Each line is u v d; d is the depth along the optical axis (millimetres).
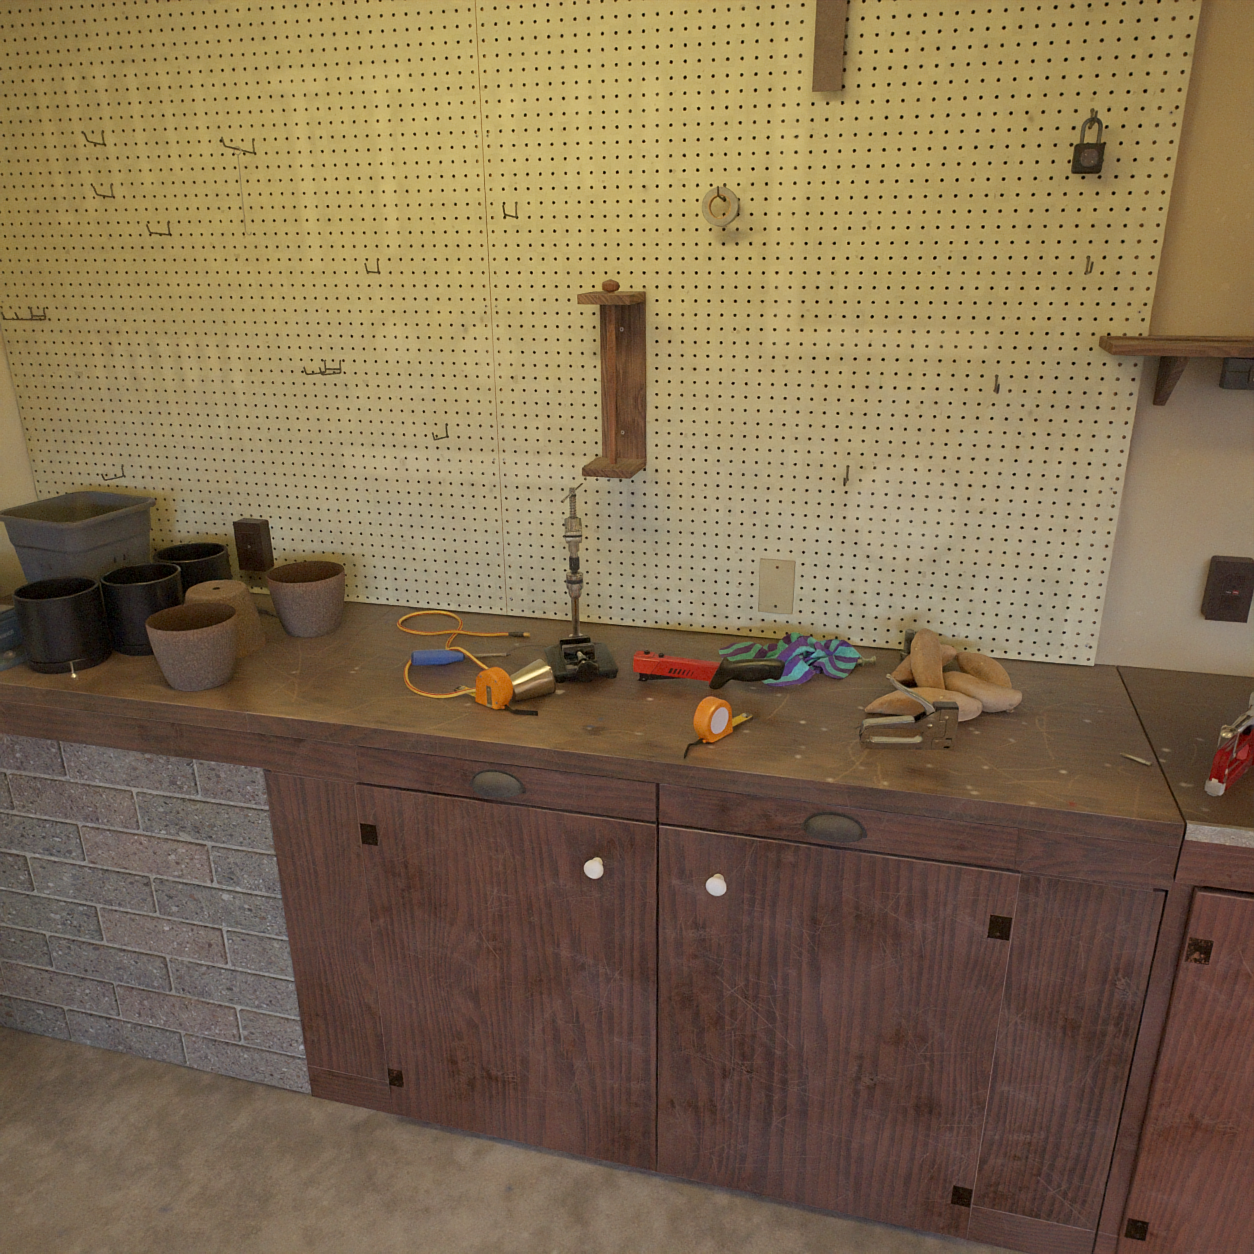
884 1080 1779
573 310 2045
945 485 1975
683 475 2102
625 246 1977
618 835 1749
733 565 2140
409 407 2207
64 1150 2076
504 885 1848
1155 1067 1655
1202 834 1482
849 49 1769
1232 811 1516
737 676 1909
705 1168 1955
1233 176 1712
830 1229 1898
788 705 1869
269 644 2170
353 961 2033
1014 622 2030
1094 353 1831
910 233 1842
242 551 2399
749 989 1787
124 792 2040
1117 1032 1651
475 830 1823
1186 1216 1714
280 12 1995
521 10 1883
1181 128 1708
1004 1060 1724
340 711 1861
